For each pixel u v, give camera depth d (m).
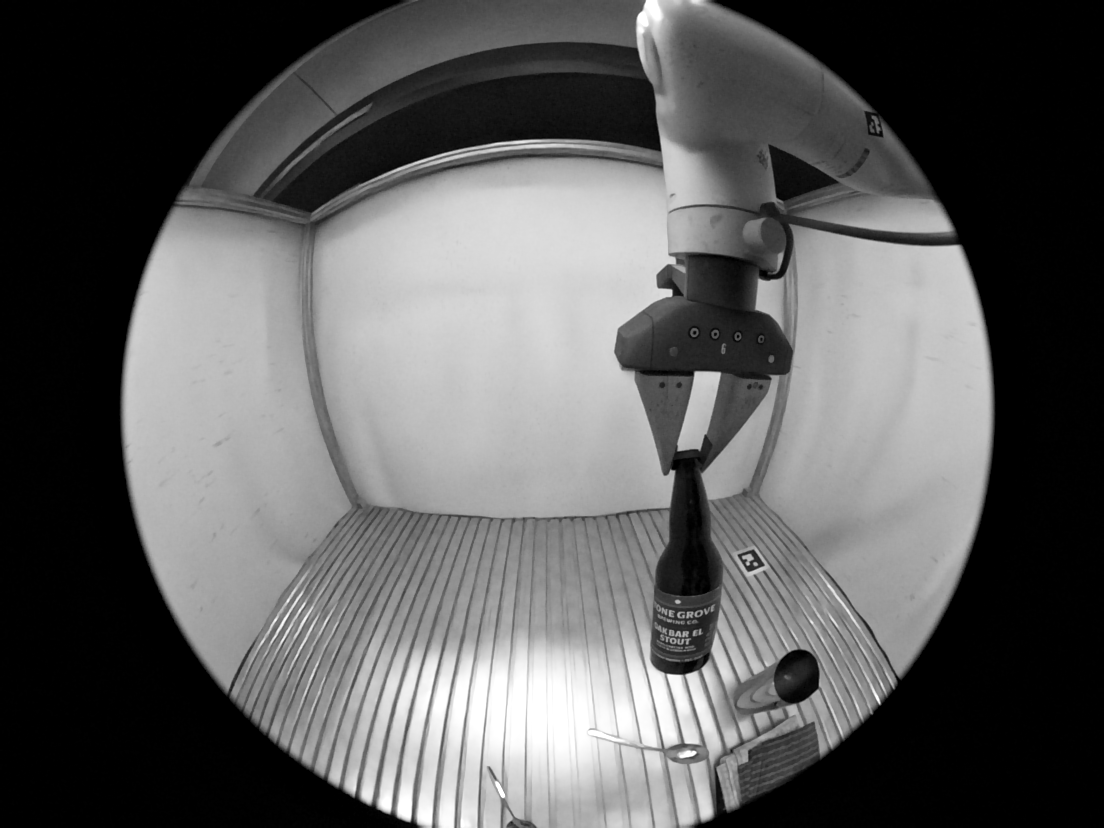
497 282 0.461
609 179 0.379
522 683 0.237
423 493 0.629
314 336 0.460
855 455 0.280
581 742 0.127
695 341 0.130
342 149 0.396
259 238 0.178
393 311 0.463
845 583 0.204
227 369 0.189
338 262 0.402
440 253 0.431
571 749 0.117
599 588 0.439
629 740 0.120
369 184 0.313
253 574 0.166
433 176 0.355
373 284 0.437
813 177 0.408
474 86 0.335
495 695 0.209
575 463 0.610
